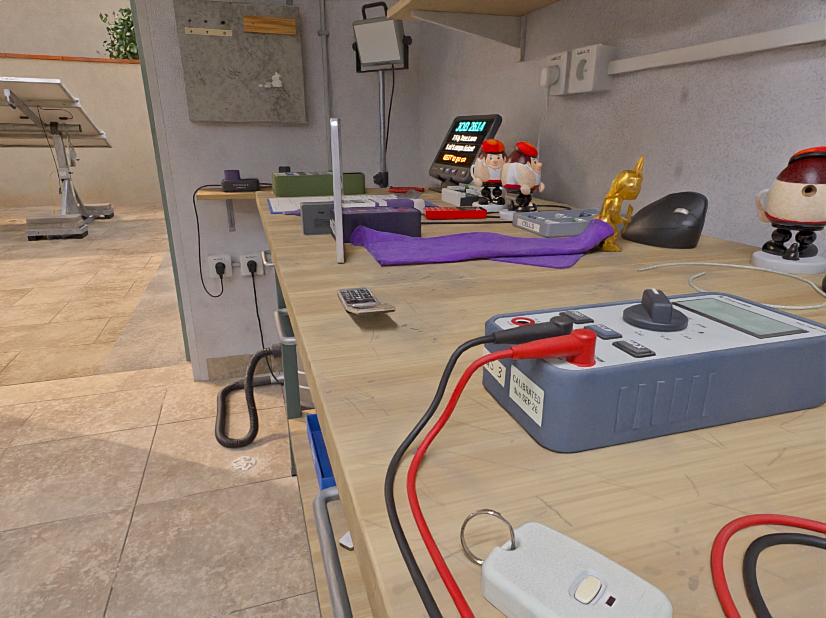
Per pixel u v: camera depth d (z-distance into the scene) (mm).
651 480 249
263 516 1467
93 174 7255
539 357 257
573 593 175
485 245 717
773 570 200
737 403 291
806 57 709
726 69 820
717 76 836
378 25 1789
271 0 1904
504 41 1345
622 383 261
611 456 266
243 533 1406
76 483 1610
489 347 319
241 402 2074
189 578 1270
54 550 1359
